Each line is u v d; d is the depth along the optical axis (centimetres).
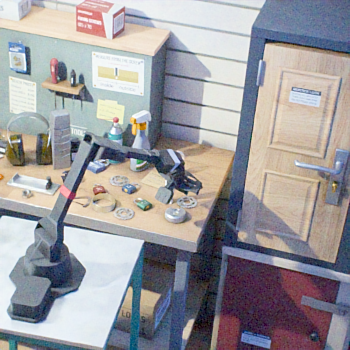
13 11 260.8
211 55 266.6
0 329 196.4
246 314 274.5
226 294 272.2
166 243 238.6
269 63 220.4
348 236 244.1
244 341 281.6
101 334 196.4
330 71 216.5
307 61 216.8
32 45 262.5
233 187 246.6
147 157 215.4
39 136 261.1
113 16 250.8
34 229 209.9
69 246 226.1
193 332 321.6
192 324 290.1
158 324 285.2
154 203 251.1
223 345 285.9
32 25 260.0
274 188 241.9
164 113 284.4
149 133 270.6
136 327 248.4
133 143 272.2
